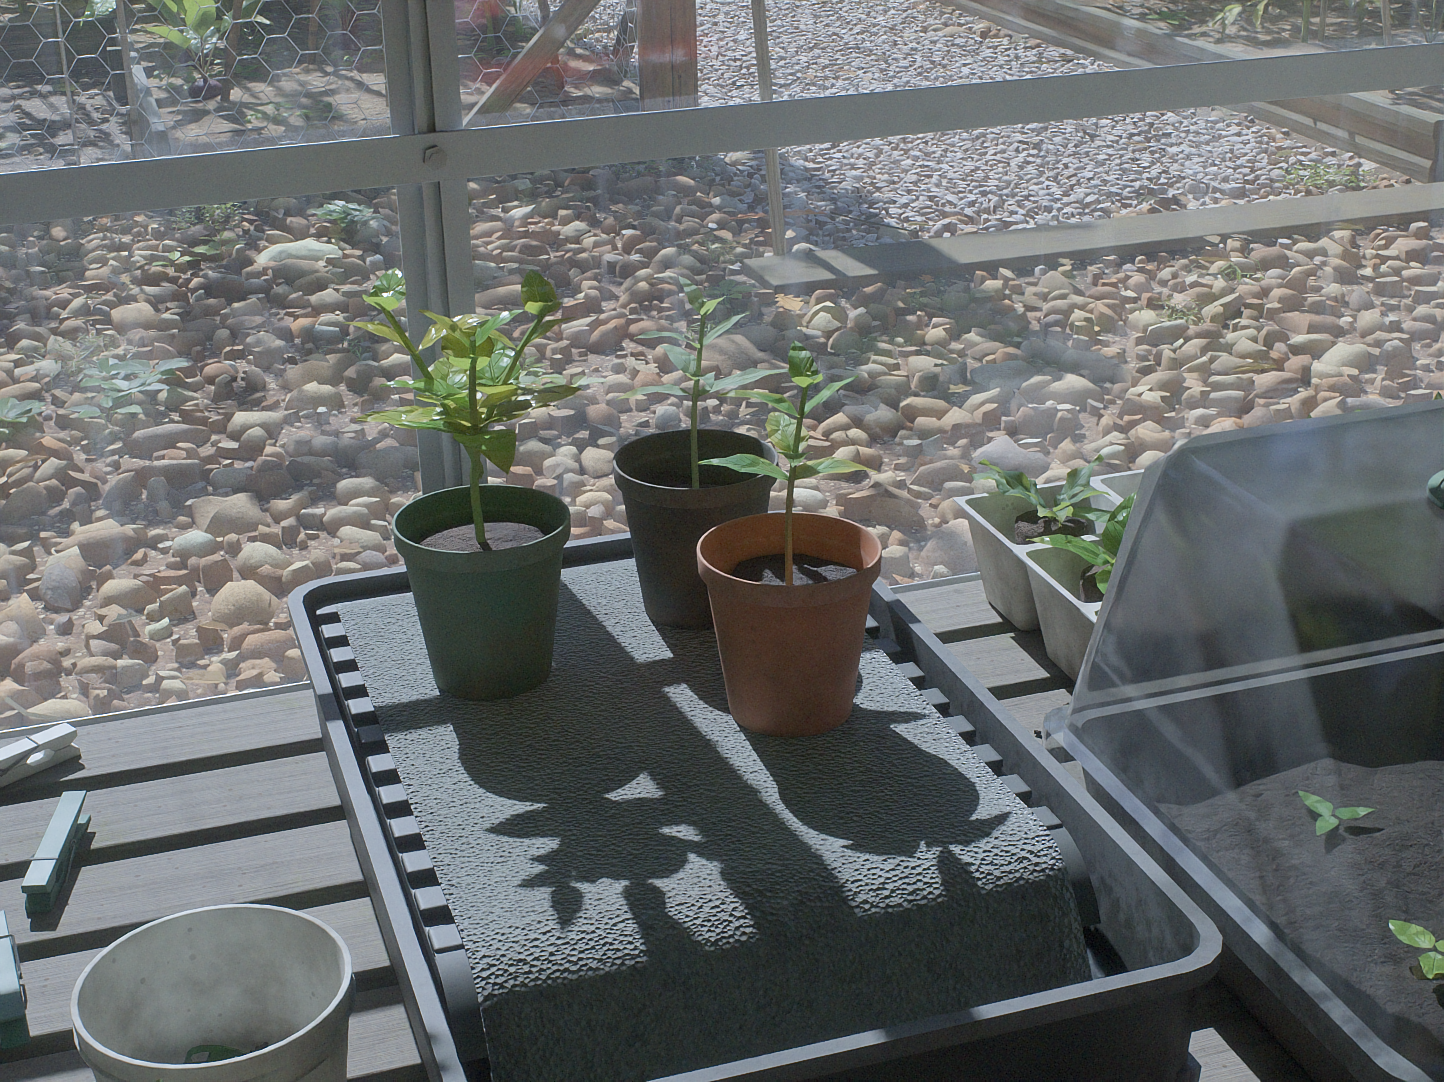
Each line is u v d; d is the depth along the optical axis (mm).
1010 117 992
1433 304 2386
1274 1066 700
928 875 691
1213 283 2443
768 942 669
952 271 2502
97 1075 643
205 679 1538
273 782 892
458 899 681
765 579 784
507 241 2679
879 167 2983
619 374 2236
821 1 4285
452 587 784
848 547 793
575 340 2326
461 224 941
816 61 3748
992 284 2454
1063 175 2931
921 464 1949
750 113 951
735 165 3057
